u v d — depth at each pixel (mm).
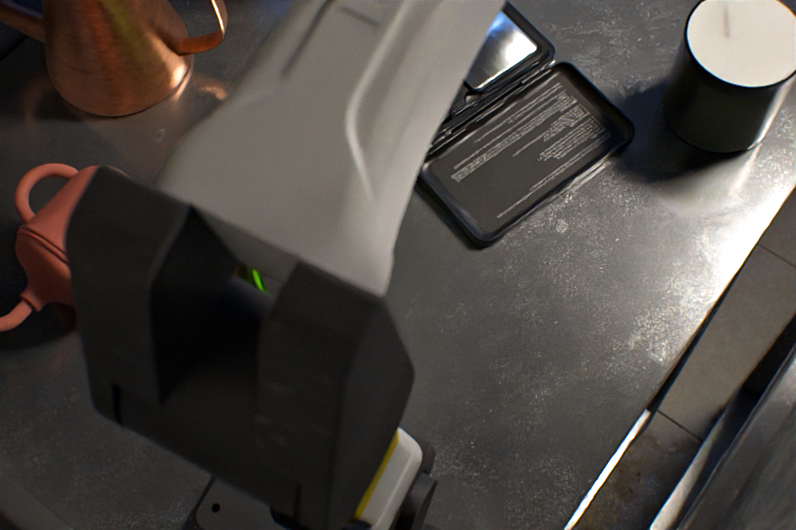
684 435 1656
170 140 864
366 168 309
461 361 781
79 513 741
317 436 315
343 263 301
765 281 1760
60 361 787
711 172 842
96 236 306
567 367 777
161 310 320
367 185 308
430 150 845
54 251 739
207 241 330
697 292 800
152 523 737
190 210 309
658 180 840
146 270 303
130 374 345
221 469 361
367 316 290
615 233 821
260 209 305
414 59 317
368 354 302
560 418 762
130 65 838
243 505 730
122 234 304
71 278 322
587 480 743
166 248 305
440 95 344
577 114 865
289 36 322
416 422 763
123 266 305
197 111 875
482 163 848
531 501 738
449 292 804
